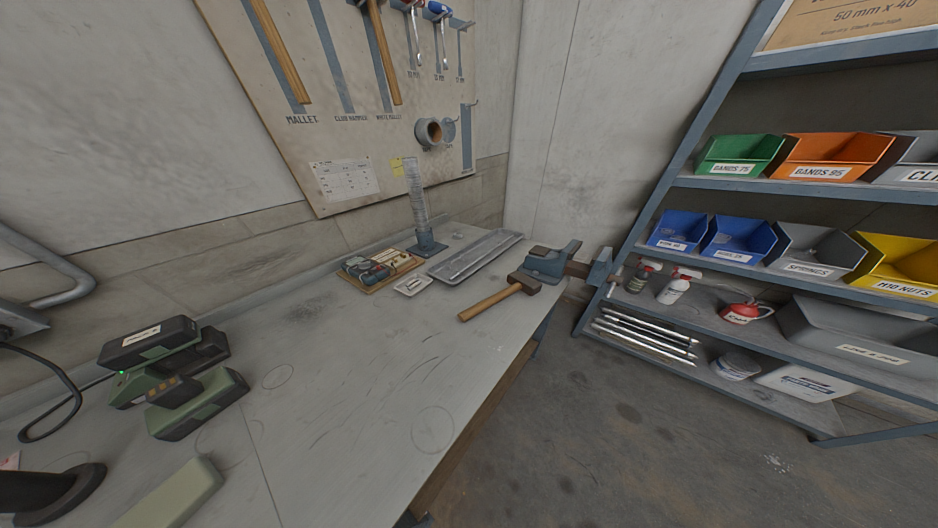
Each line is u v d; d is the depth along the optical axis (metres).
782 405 0.954
